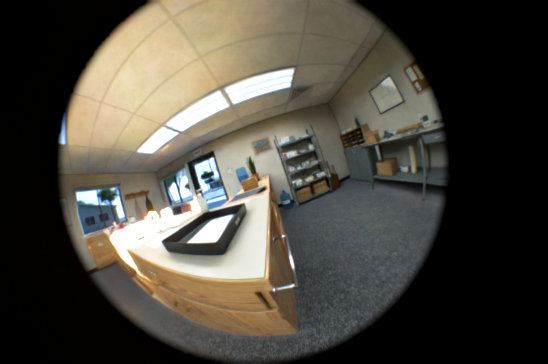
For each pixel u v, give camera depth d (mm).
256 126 3047
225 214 550
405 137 456
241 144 3102
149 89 739
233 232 313
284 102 2322
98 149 667
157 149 2158
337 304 221
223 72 1077
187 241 318
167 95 1010
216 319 158
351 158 2254
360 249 601
